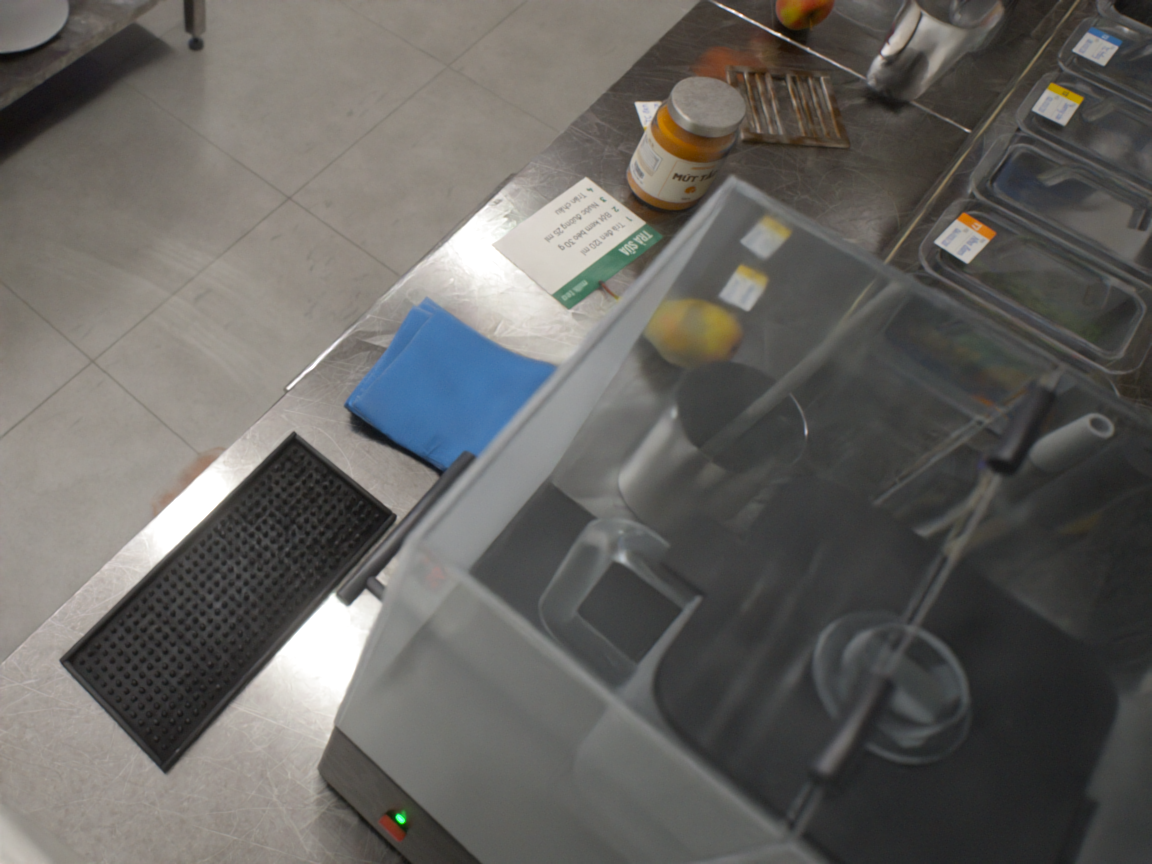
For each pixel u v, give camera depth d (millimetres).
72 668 764
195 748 743
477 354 919
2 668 773
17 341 2002
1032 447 343
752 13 1200
